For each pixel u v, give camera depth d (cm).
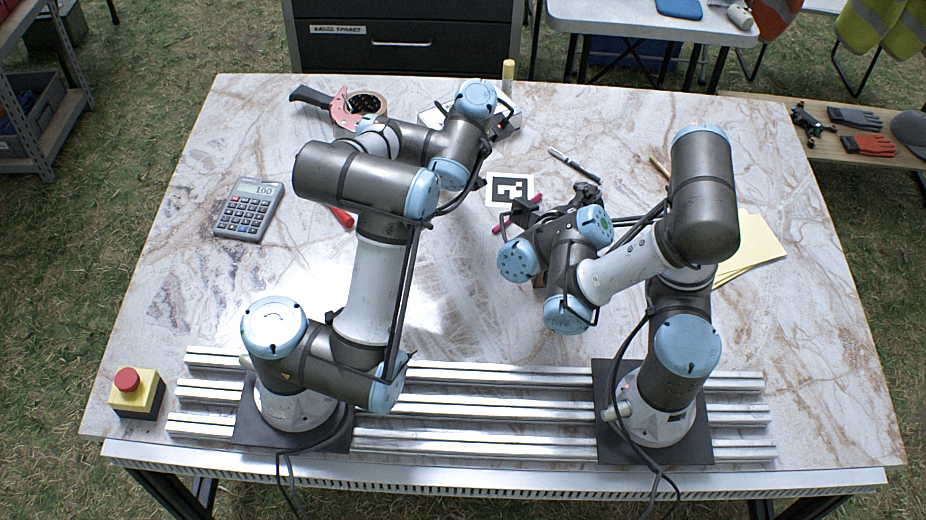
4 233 224.6
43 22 282.1
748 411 104.9
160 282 121.5
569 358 113.8
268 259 125.3
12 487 168.2
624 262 80.6
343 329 85.2
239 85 156.8
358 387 85.8
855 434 104.9
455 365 109.2
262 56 287.8
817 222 134.2
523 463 102.4
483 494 102.8
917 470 175.8
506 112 144.3
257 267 124.1
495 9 170.4
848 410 107.7
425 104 153.0
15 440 177.0
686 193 74.9
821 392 109.9
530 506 172.4
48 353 195.4
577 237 91.7
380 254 82.2
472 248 127.8
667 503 172.8
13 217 229.4
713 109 155.3
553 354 114.3
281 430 100.9
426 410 104.3
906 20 207.6
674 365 86.3
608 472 102.1
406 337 115.7
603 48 281.4
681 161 78.6
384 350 85.3
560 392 109.9
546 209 134.2
